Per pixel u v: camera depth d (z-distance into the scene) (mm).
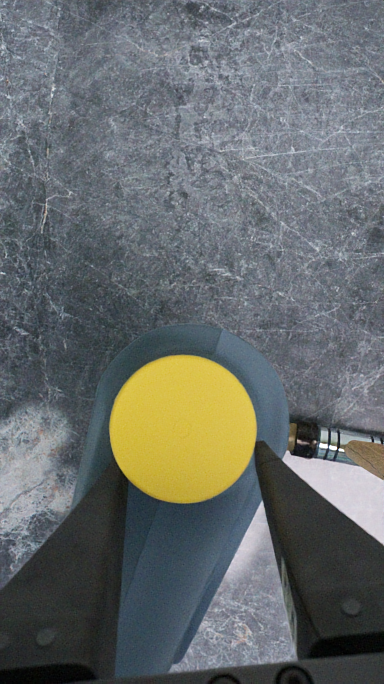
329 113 525
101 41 535
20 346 514
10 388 511
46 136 529
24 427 508
